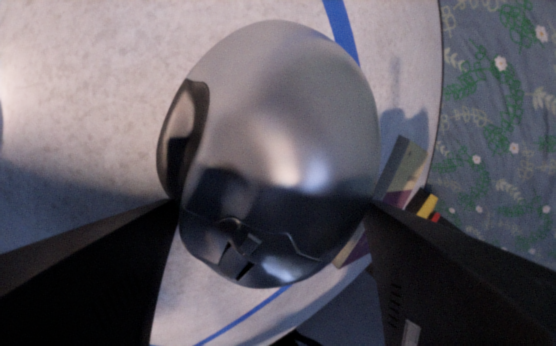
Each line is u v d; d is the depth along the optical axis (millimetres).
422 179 396
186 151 87
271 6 84
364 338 1548
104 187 81
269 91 59
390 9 124
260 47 66
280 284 72
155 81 76
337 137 59
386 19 127
